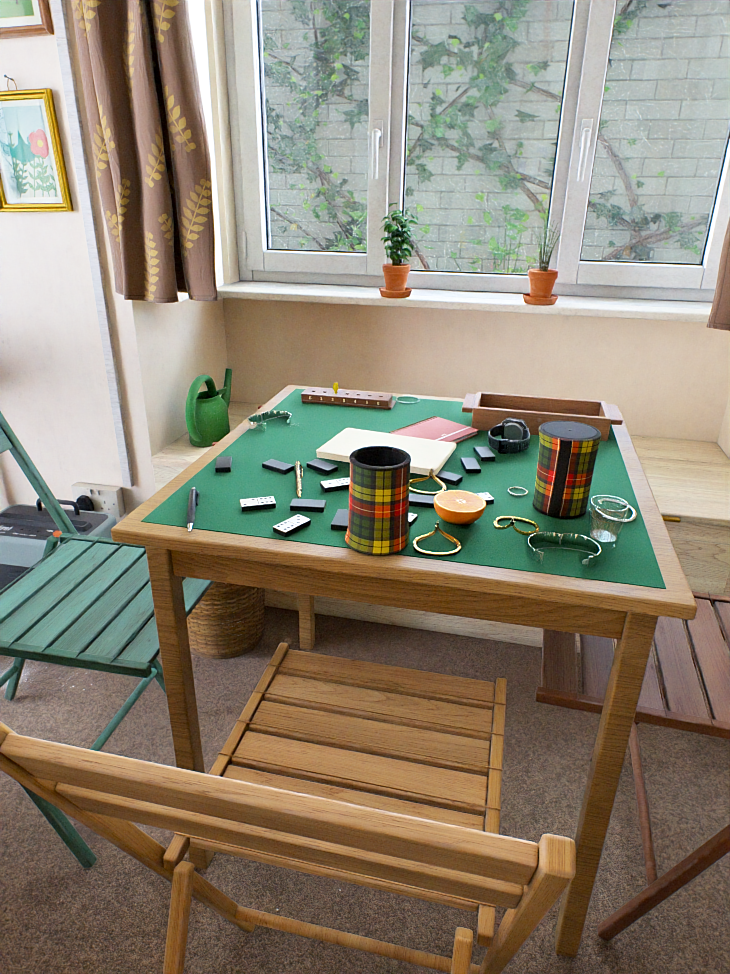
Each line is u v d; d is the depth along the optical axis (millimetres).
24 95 1532
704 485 1731
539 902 444
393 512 830
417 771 848
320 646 1818
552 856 385
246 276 2238
